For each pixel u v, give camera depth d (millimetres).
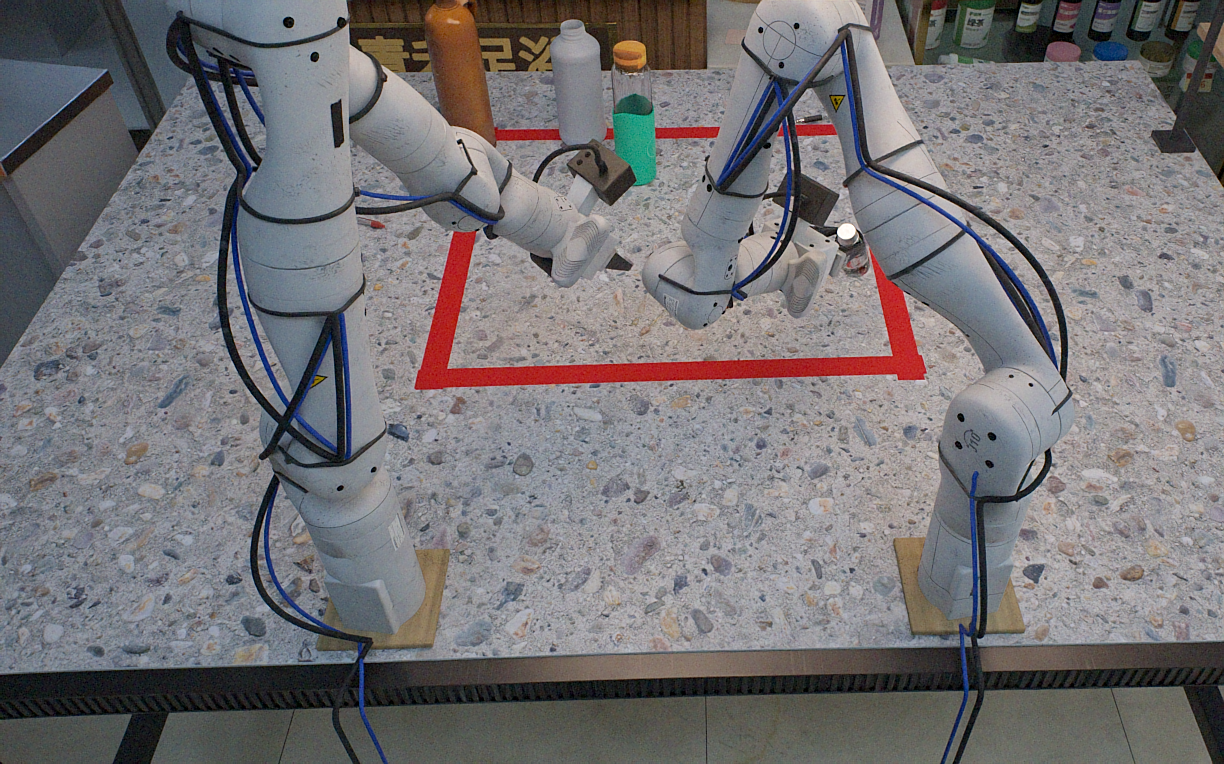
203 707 1153
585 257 1145
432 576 1216
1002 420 956
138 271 1634
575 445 1372
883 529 1273
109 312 1565
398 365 1482
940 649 1160
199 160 1855
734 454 1359
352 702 1154
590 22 2197
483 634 1172
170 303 1580
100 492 1321
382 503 1052
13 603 1206
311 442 919
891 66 2093
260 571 1235
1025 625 1178
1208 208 1743
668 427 1394
